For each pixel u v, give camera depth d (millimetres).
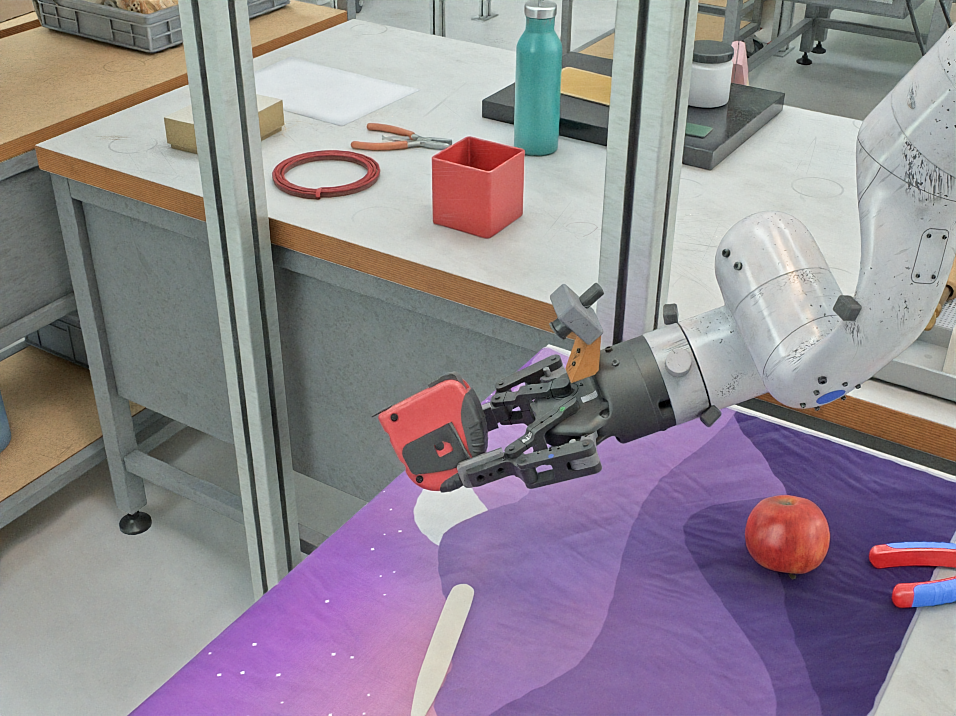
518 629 966
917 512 1094
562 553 1044
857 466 1153
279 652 944
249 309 1624
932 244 735
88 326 1993
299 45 2255
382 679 920
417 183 1717
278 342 1702
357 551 1044
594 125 1833
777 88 4307
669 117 1162
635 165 1211
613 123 1183
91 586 2102
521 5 5194
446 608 979
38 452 2200
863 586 1011
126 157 1792
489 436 1191
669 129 1171
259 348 1668
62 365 2452
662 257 1265
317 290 1674
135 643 1987
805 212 1640
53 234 1986
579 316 869
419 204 1657
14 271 1940
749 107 1901
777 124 1921
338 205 1652
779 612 984
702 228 1597
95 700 1883
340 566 1028
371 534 1064
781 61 4565
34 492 2103
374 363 1678
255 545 1872
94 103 1986
